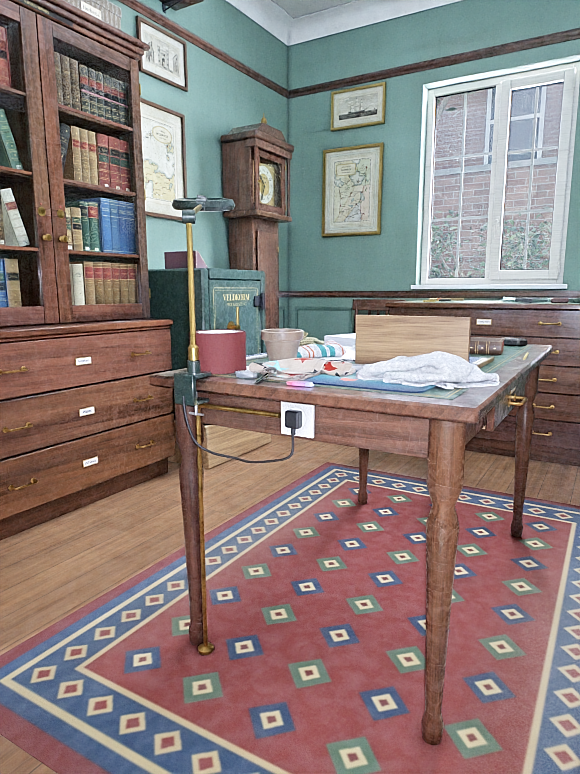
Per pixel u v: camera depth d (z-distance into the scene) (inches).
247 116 156.82
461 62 146.61
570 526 88.64
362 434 45.38
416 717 49.14
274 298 159.47
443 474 41.34
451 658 56.99
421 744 46.22
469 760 44.64
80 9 90.59
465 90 151.81
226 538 84.62
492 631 61.47
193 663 56.31
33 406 85.42
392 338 56.35
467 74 146.59
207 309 113.32
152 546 82.37
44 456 87.90
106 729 47.87
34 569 75.65
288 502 98.89
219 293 116.54
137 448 105.22
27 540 84.43
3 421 81.38
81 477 94.55
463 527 88.35
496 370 55.77
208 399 52.21
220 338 52.92
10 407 82.13
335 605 66.60
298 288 182.81
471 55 144.60
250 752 45.46
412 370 47.35
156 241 130.60
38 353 85.34
